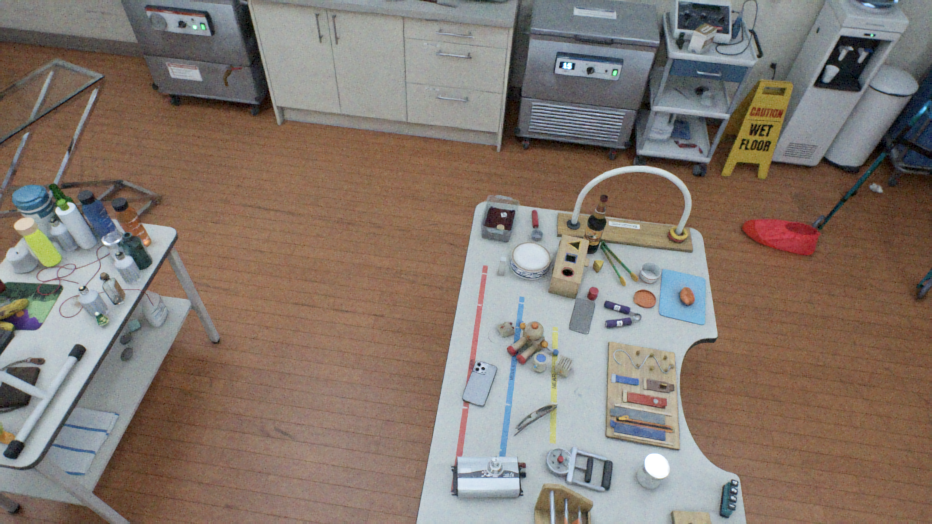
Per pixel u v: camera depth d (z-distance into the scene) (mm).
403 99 3606
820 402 2757
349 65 3480
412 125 3825
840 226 3497
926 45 3496
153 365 2414
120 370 2394
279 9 3275
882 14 3082
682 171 3756
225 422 2586
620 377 1929
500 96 3492
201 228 3297
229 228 3305
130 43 4277
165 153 3680
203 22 3403
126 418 2267
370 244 3269
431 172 3661
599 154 3832
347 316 2961
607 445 1799
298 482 2434
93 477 2122
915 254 3376
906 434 2671
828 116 3505
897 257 3356
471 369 1947
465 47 3287
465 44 3278
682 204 3565
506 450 1778
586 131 3628
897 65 3610
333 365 2783
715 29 3108
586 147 3872
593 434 1820
